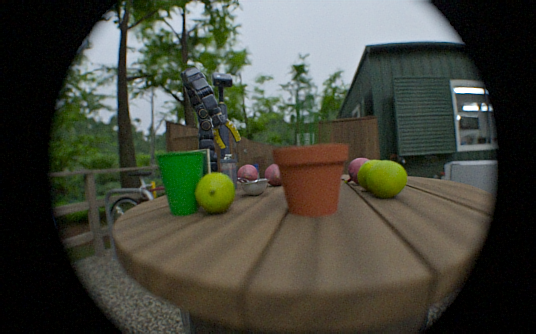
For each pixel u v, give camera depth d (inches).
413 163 110.21
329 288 4.71
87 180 77.23
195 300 5.45
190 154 12.44
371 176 13.64
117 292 54.00
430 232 7.12
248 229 9.45
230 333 10.75
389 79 112.16
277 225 10.03
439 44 98.98
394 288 4.56
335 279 5.02
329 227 8.97
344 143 111.73
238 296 5.01
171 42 405.86
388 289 4.55
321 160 9.97
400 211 10.30
